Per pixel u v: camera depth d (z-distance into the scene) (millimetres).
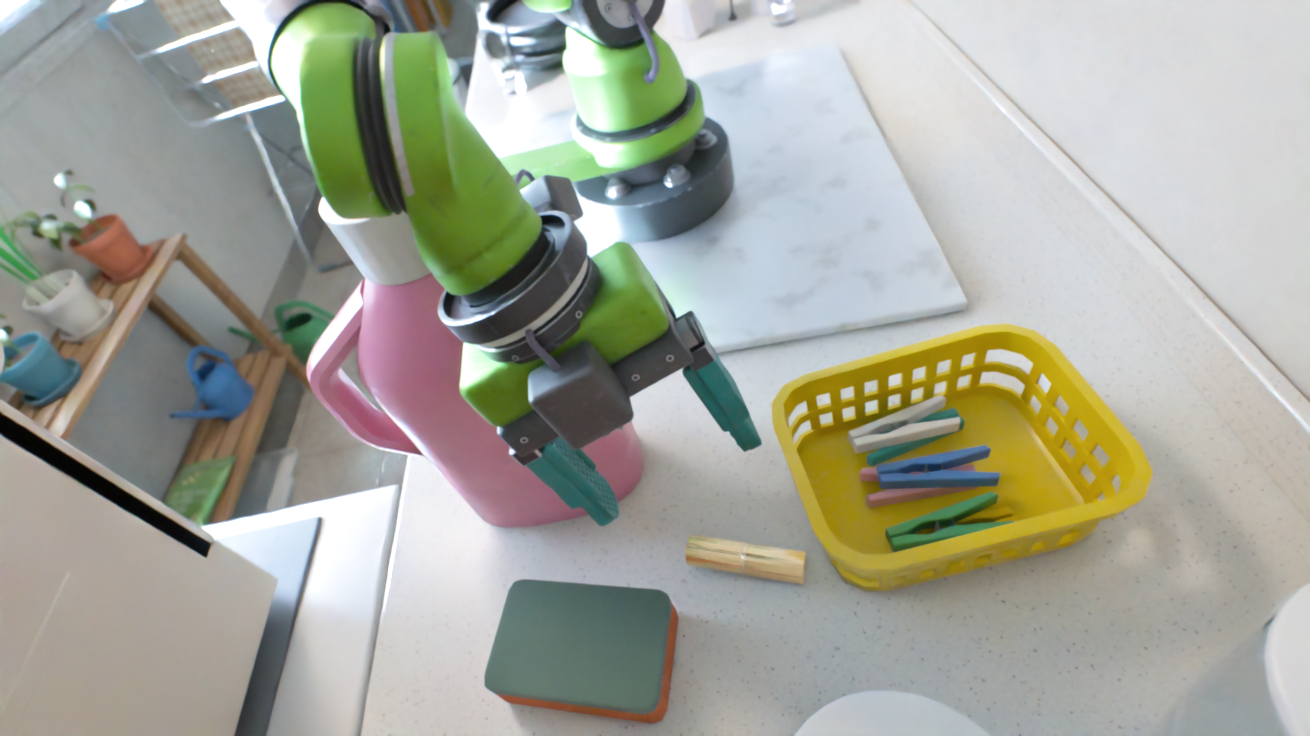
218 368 1769
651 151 605
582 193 665
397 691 439
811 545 433
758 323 554
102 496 420
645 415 536
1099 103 488
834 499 446
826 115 726
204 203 2091
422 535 515
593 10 524
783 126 733
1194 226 424
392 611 478
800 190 653
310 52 210
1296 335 367
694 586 434
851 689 374
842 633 394
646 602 402
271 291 2321
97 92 1777
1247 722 320
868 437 444
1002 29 595
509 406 291
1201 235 420
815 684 380
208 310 2003
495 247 248
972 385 461
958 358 440
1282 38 333
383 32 254
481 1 4081
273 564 590
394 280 324
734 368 544
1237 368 395
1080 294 506
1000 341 431
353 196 223
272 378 1886
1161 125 432
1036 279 526
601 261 295
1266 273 378
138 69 1941
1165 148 433
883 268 558
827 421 490
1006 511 401
